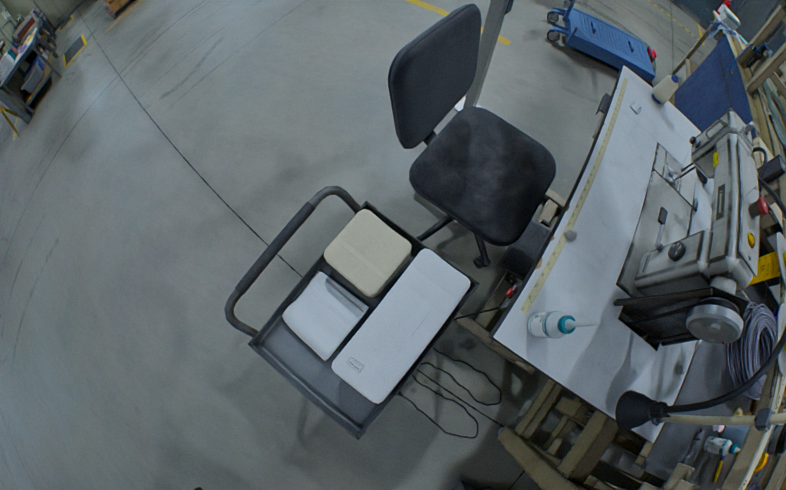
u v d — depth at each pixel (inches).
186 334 48.25
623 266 20.35
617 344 18.30
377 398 22.22
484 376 46.79
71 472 29.08
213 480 37.99
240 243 54.65
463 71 31.25
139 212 56.95
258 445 41.77
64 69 88.69
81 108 72.74
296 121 64.15
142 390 43.26
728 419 8.42
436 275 25.76
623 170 23.33
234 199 57.80
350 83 67.85
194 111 66.63
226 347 47.88
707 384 16.67
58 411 36.29
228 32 78.44
